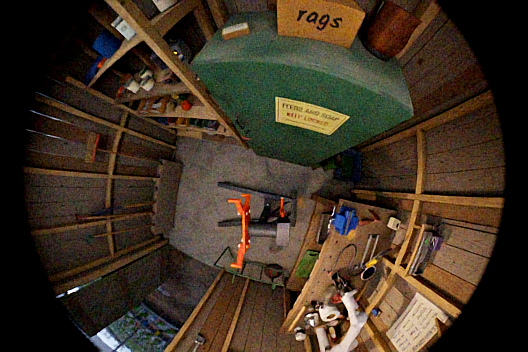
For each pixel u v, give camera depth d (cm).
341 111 32.7
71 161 33.3
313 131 53.5
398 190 72.5
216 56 24.5
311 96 31.2
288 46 22.7
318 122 44.2
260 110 47.7
